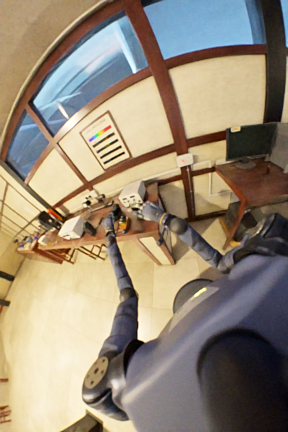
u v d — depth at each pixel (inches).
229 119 21.79
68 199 52.33
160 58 12.15
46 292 68.73
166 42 17.03
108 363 4.06
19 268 138.04
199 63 12.15
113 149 33.16
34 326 47.23
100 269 64.99
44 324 47.09
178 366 2.24
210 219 57.16
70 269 76.31
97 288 56.06
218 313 3.12
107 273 60.95
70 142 30.11
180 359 2.41
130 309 11.42
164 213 17.18
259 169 23.11
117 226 32.57
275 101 12.38
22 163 89.43
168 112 23.03
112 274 59.23
